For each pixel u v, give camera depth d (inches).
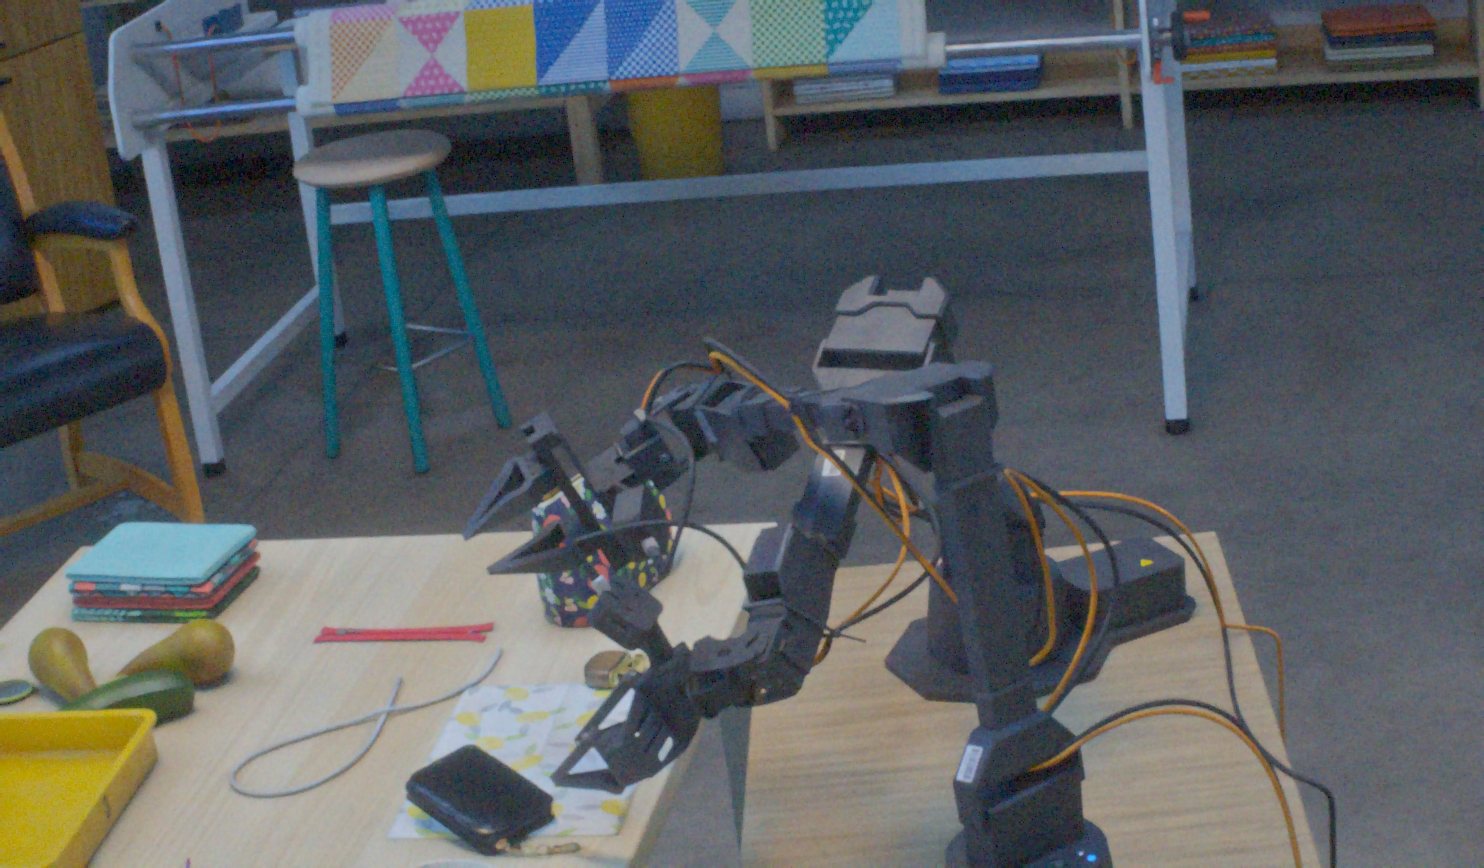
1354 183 249.97
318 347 238.63
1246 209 245.57
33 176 248.08
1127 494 183.67
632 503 79.85
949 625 92.38
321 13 191.98
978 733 73.32
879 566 103.41
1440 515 173.54
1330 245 232.24
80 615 102.87
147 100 198.71
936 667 93.49
